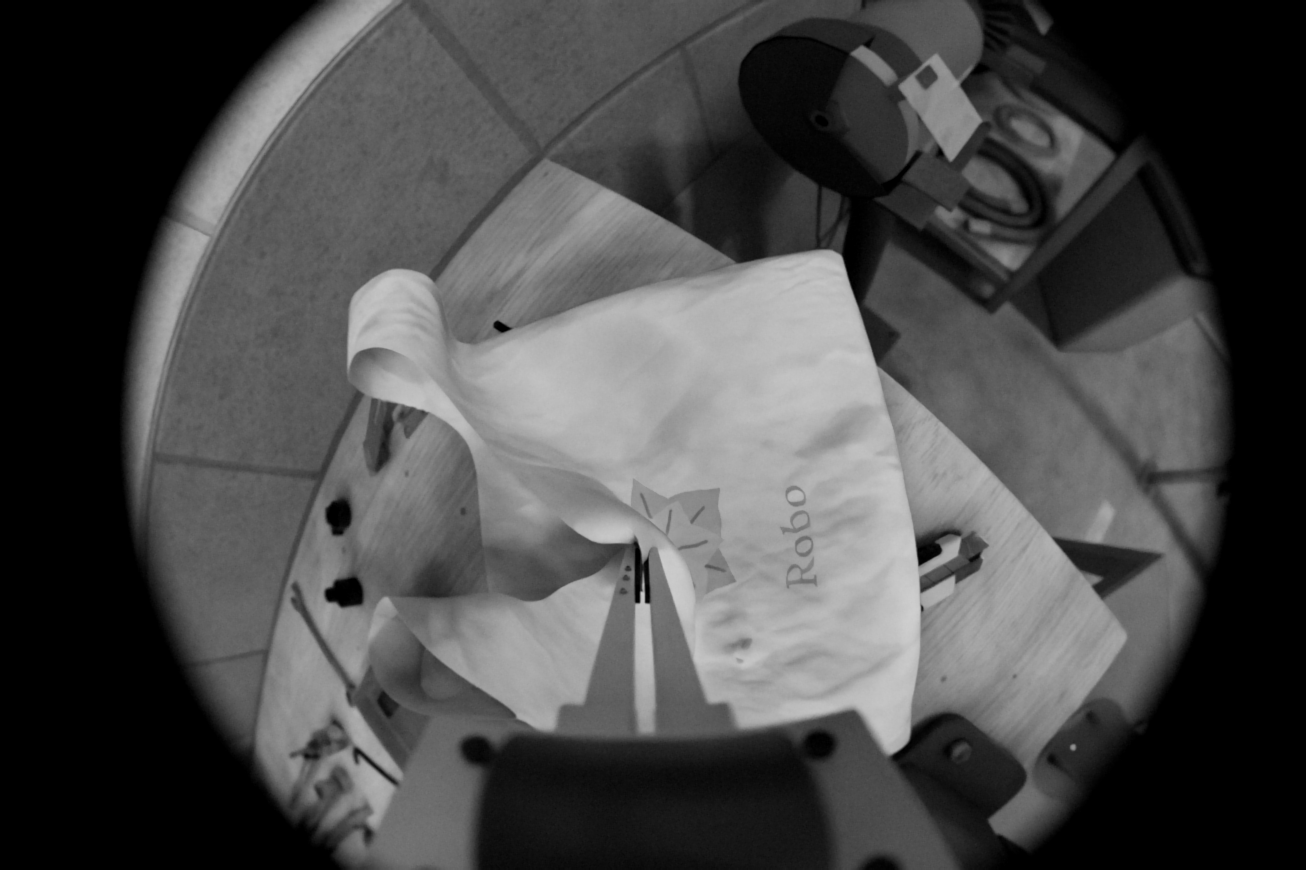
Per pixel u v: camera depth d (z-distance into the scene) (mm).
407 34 157
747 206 723
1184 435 717
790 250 1050
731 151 561
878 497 191
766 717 191
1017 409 959
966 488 218
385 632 231
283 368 258
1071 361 916
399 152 231
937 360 1048
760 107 282
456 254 360
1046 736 161
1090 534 821
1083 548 419
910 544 184
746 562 235
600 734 56
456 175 292
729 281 234
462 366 246
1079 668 166
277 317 227
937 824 123
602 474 251
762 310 223
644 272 294
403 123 214
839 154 273
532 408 257
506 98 266
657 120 415
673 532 258
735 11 329
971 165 897
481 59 217
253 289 193
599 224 312
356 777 307
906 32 188
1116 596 268
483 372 252
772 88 249
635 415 267
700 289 237
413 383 299
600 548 269
